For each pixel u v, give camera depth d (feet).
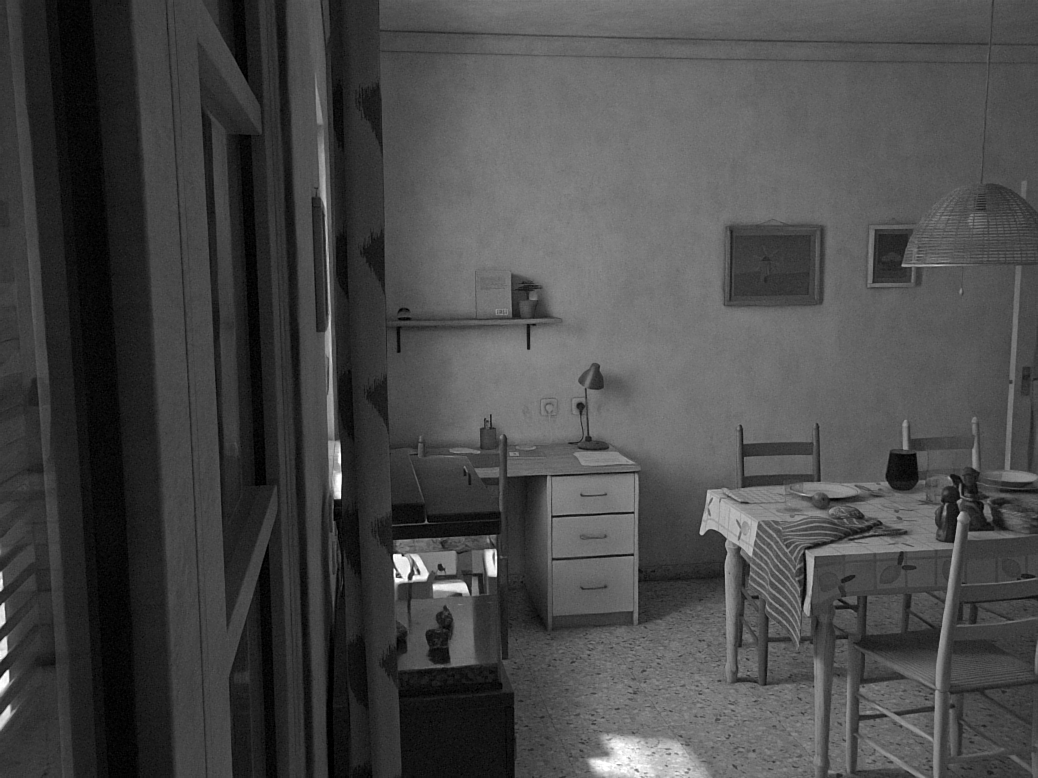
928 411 17.535
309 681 4.573
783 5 13.863
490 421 15.967
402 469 7.664
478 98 15.610
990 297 17.448
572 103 15.856
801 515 11.529
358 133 3.718
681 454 16.898
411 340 15.915
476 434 16.280
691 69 16.097
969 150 17.041
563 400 16.445
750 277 16.666
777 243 16.667
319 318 6.856
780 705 12.270
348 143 3.710
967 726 10.742
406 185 15.598
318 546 6.081
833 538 10.477
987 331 17.521
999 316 17.521
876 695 12.549
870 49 16.455
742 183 16.473
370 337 3.843
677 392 16.748
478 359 16.129
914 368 17.389
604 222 16.181
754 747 11.220
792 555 10.305
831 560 9.975
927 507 11.873
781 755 11.040
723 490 12.620
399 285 15.775
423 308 15.882
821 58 16.395
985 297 17.433
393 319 15.777
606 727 11.711
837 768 10.763
